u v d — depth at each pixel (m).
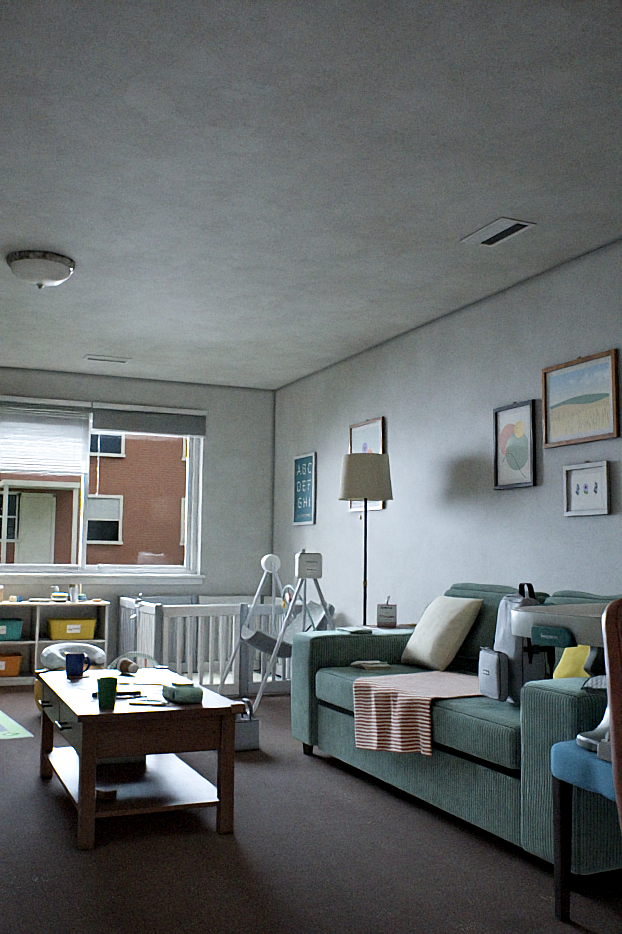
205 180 3.460
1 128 3.027
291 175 3.407
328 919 2.405
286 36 2.472
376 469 5.453
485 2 2.300
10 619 6.787
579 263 4.290
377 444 6.085
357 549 6.308
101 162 3.301
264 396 7.892
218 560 7.594
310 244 4.176
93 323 5.667
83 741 2.975
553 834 2.439
